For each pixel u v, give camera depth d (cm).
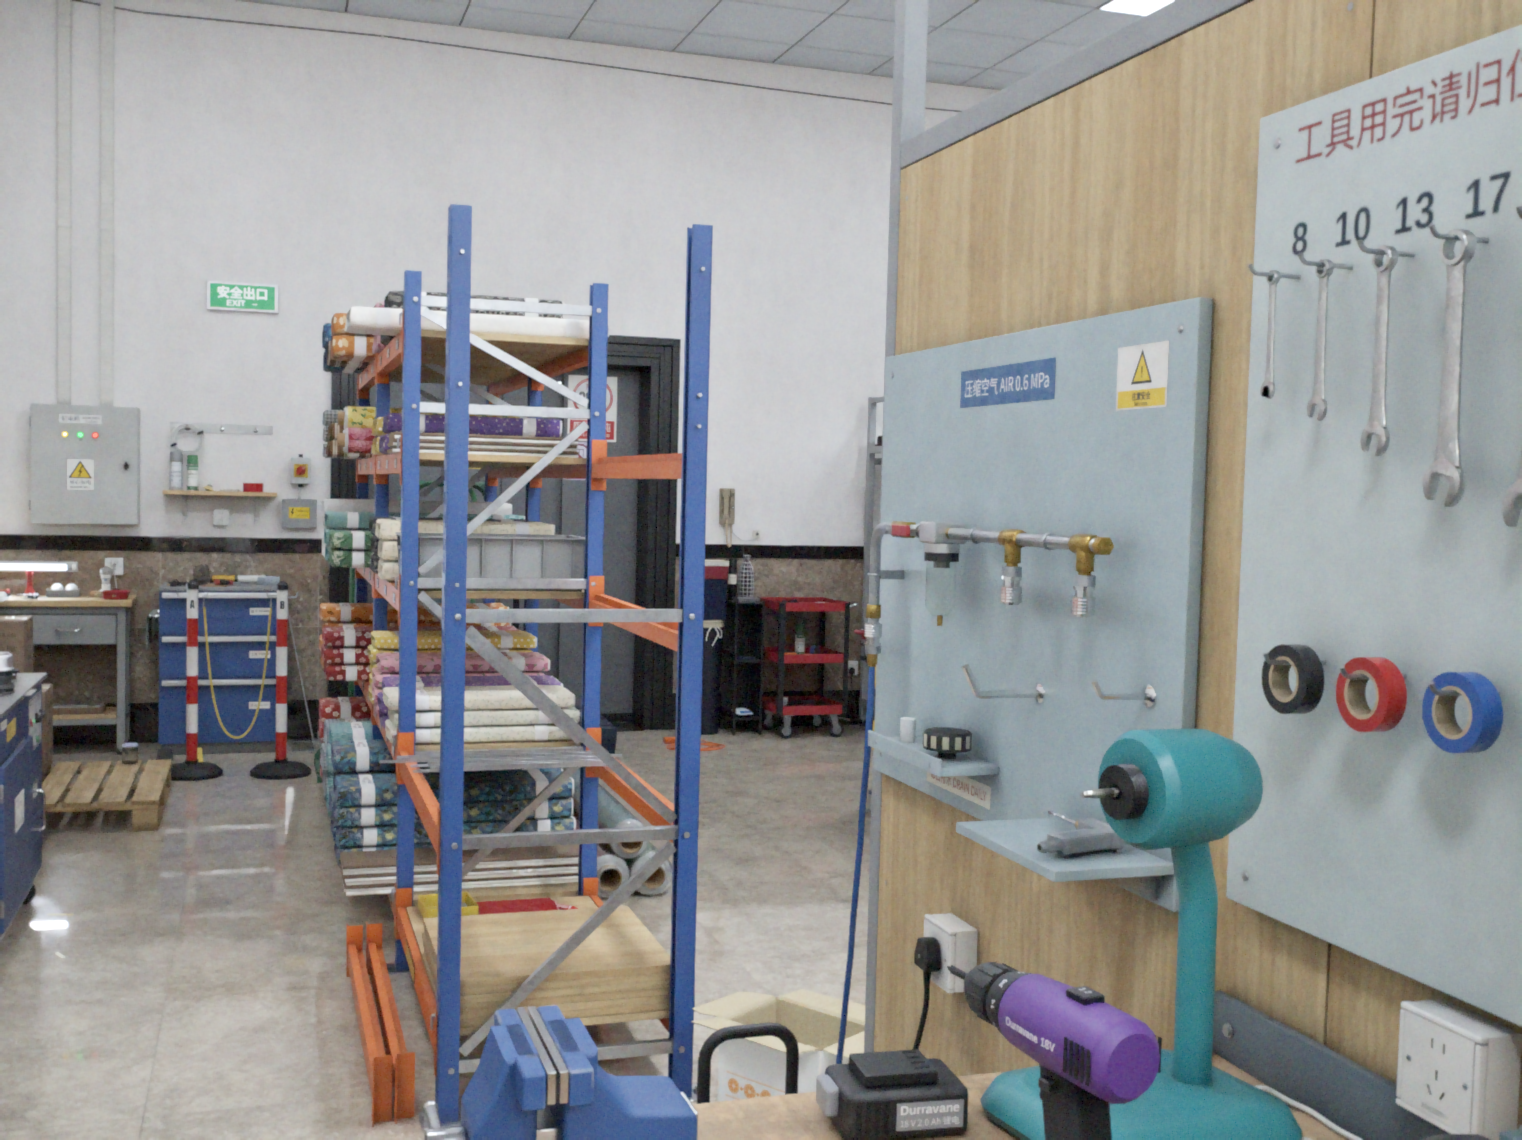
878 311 906.9
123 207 775.6
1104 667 171.2
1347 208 133.0
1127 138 171.0
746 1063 323.7
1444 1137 95.1
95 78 767.9
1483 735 112.7
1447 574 121.5
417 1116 335.4
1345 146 133.3
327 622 606.0
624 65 850.7
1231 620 152.0
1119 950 171.4
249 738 767.8
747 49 851.9
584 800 447.1
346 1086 350.9
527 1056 112.3
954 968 118.4
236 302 792.8
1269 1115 127.7
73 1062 361.0
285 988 417.2
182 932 465.8
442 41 819.4
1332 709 134.4
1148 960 165.7
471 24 818.0
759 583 892.0
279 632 712.0
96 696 783.8
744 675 890.0
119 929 467.2
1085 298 179.5
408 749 429.9
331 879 531.8
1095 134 177.6
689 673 342.5
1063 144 184.7
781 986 429.6
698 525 341.1
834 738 863.4
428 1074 359.3
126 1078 352.3
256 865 548.4
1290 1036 140.1
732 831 622.4
